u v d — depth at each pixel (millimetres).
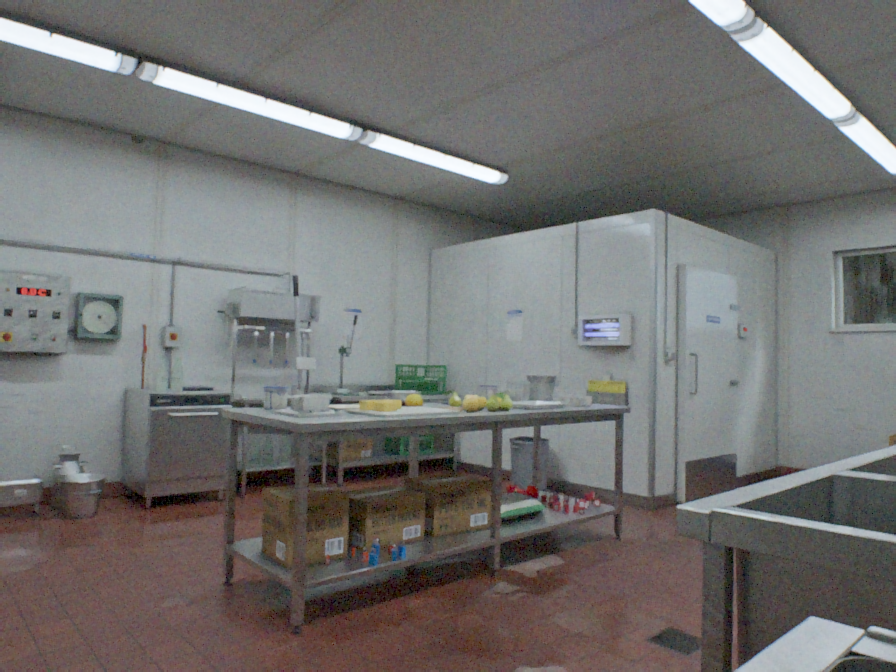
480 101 4292
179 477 4632
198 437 4734
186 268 5339
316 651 2390
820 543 808
